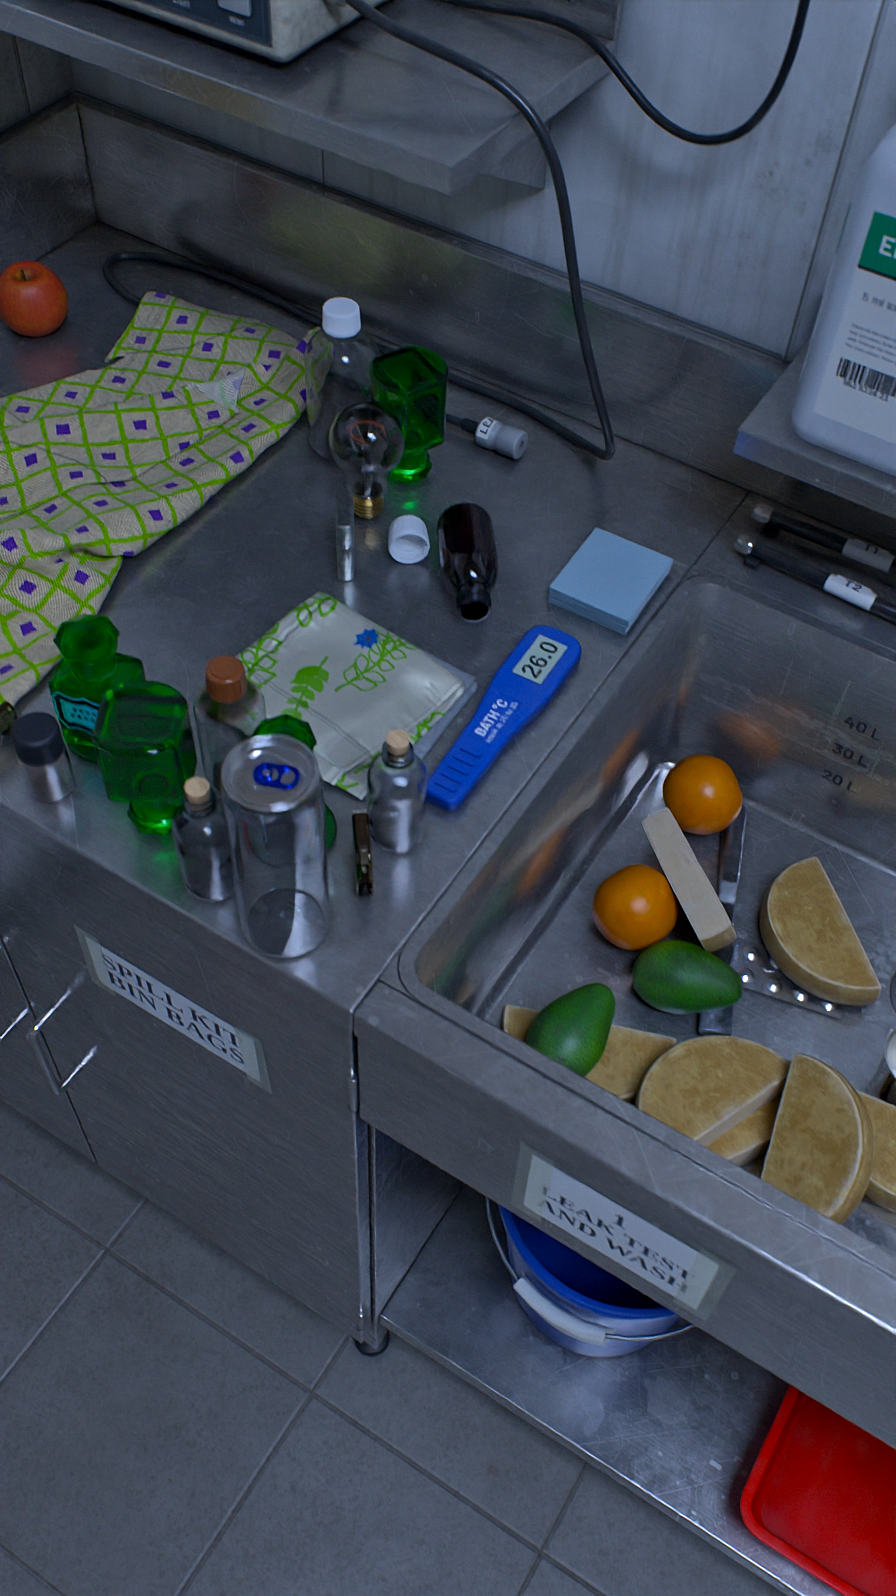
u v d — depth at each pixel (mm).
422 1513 1465
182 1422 1510
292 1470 1485
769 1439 1303
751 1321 844
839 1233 774
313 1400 1530
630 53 982
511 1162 880
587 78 961
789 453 953
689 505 1154
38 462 1116
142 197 1322
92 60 954
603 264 1113
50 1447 1488
